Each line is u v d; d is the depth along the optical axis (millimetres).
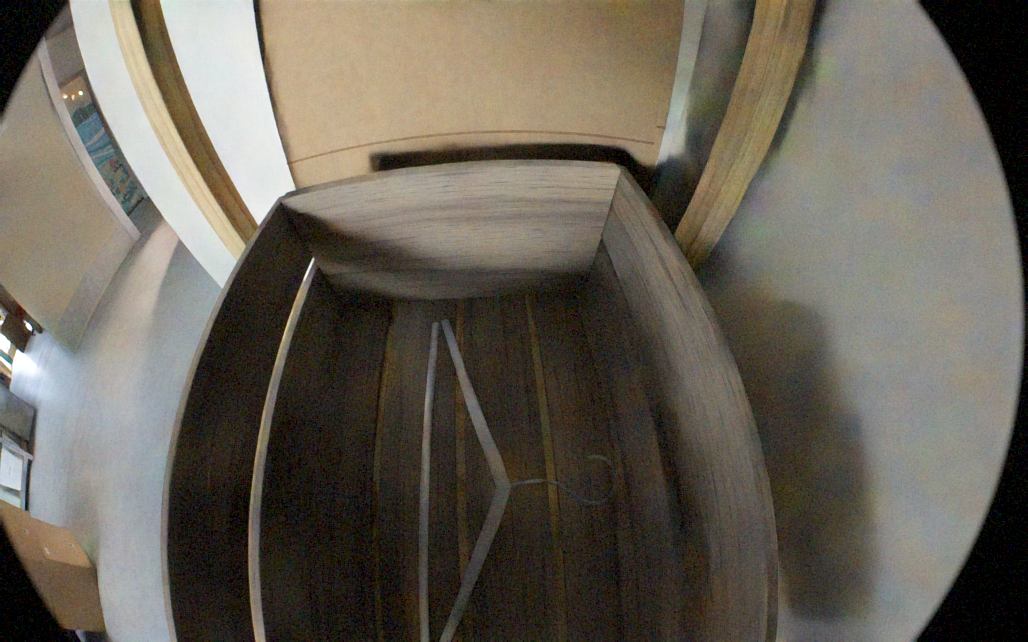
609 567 215
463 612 192
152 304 740
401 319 384
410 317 386
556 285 386
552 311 386
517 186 260
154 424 473
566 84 296
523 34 249
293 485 229
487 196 268
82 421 392
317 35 221
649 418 224
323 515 246
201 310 703
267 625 112
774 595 59
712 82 276
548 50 263
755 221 276
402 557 227
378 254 321
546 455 295
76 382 485
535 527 246
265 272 227
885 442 85
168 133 155
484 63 278
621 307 282
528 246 326
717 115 294
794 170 192
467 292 389
